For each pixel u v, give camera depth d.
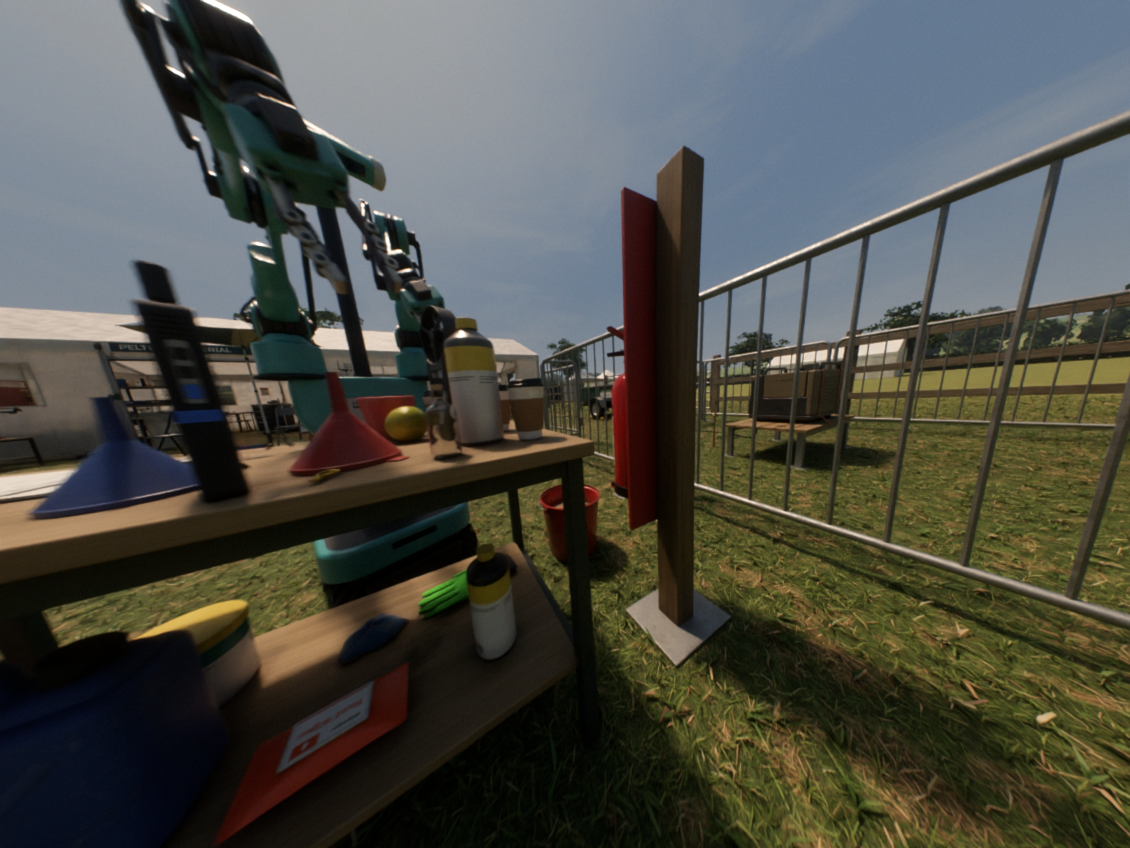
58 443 4.707
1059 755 0.435
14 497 0.265
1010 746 0.449
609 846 0.372
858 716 0.496
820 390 1.937
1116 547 0.885
